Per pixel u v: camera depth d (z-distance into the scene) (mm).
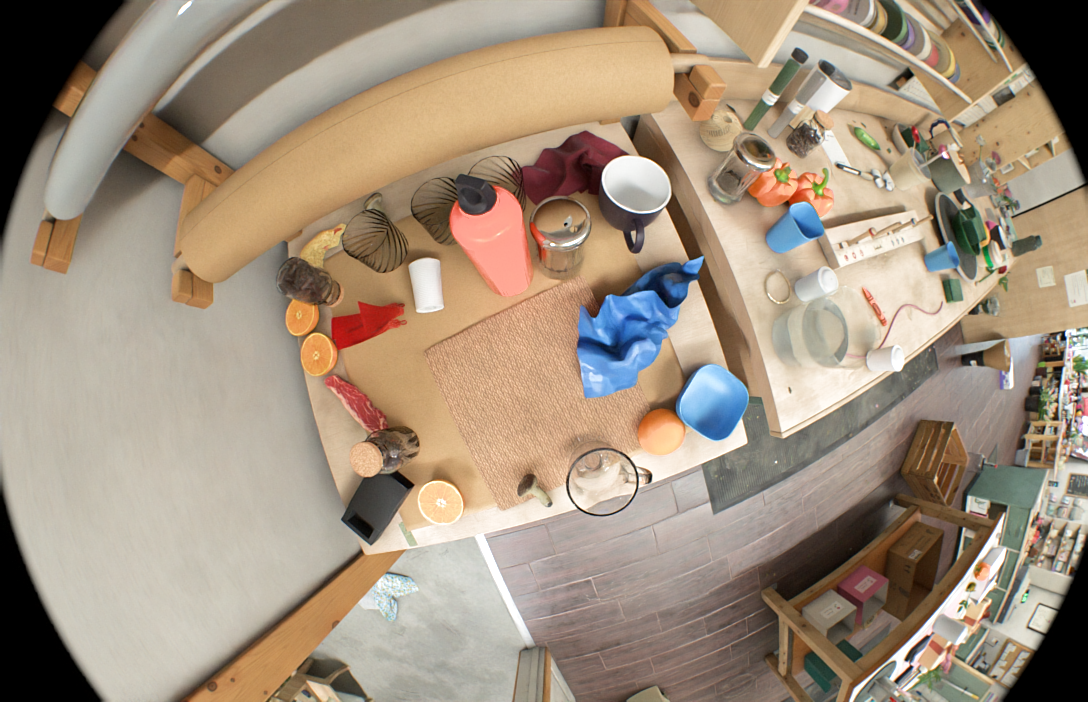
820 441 1371
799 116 486
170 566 163
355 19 220
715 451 497
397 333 512
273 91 257
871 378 500
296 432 501
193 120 201
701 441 498
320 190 243
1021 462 1139
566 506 495
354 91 338
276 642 244
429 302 472
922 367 1381
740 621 1323
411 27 270
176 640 111
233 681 141
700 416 495
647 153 626
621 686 1308
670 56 242
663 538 1362
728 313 573
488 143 278
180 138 194
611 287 512
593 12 315
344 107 210
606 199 420
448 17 274
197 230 211
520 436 498
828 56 368
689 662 1311
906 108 454
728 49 401
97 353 135
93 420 118
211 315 351
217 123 238
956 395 1367
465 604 1350
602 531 1367
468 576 1359
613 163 416
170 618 123
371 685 1307
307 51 229
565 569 1358
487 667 1324
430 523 495
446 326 512
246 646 202
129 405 178
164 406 236
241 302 426
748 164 397
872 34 147
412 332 512
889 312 507
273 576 317
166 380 247
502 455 497
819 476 1364
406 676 1317
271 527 360
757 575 1340
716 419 492
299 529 416
